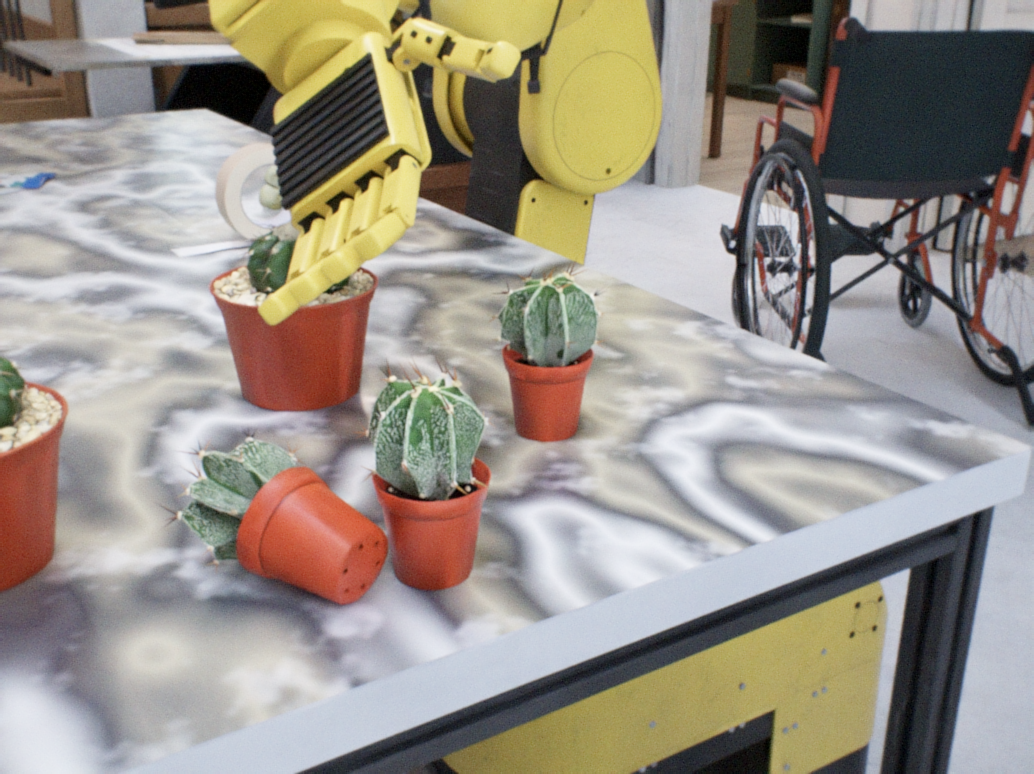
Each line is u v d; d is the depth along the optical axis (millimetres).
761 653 1351
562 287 663
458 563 543
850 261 4028
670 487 645
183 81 2424
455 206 2356
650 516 614
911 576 743
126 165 1423
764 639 1347
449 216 1208
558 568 565
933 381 3007
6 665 491
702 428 719
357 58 612
